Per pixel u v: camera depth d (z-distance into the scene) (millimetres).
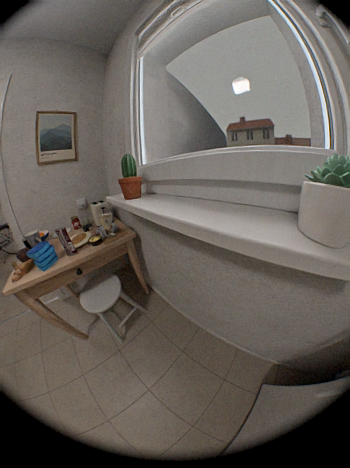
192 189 293
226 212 170
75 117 508
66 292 604
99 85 535
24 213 368
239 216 149
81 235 488
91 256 401
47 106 311
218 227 123
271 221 119
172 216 169
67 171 599
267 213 148
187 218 157
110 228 523
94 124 659
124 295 516
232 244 106
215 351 330
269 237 87
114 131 552
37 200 444
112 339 391
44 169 452
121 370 207
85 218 710
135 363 268
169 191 357
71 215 677
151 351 356
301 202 78
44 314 182
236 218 143
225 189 230
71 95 410
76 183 676
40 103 259
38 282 195
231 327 319
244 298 251
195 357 313
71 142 560
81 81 405
